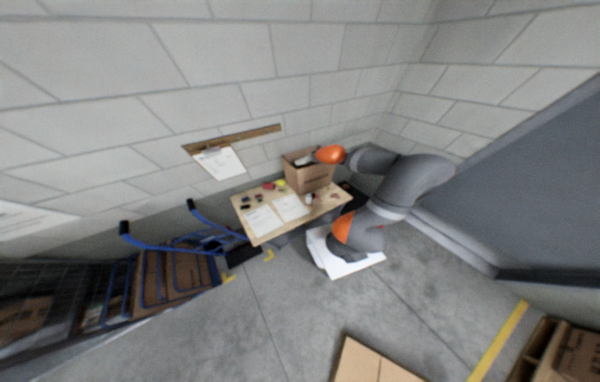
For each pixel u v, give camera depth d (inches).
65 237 33.02
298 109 35.07
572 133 30.00
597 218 33.25
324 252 34.65
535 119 29.04
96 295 50.19
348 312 49.70
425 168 13.37
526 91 28.35
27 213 25.63
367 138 62.79
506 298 50.85
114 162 25.92
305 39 24.76
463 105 36.07
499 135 34.17
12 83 15.70
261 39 22.19
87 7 14.41
